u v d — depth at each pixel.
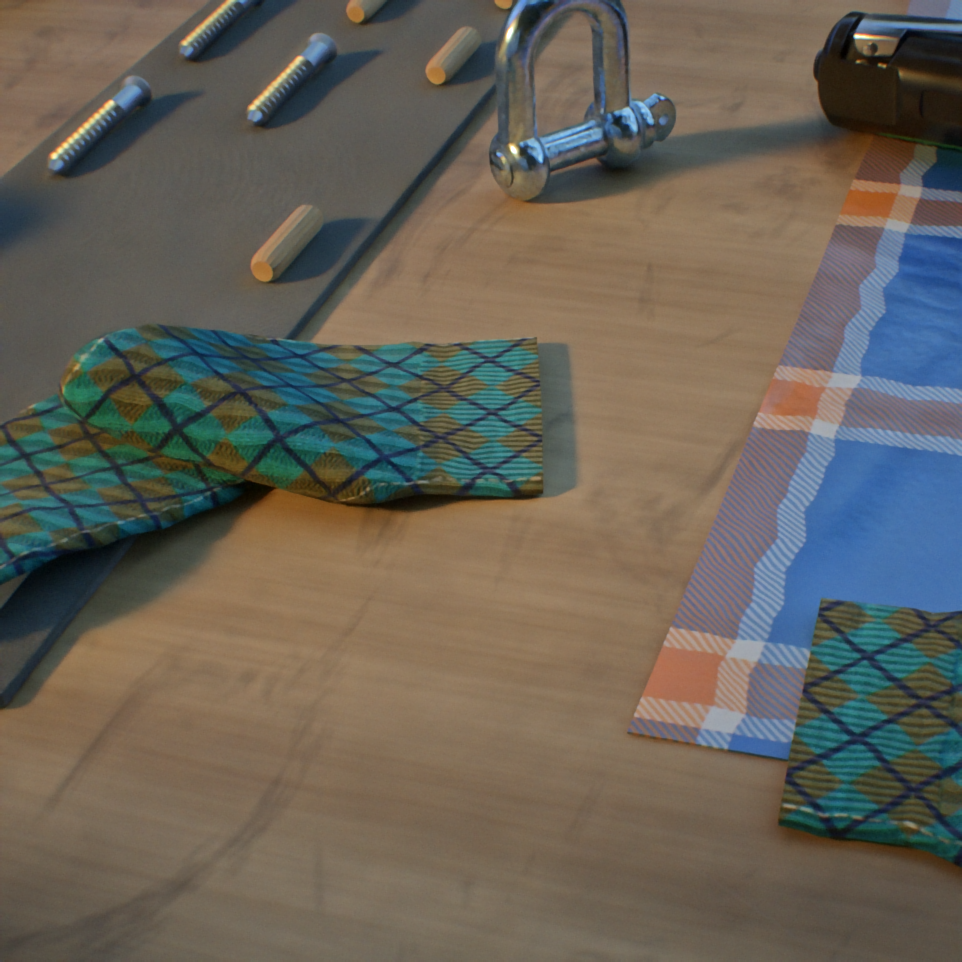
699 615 0.374
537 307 0.472
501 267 0.489
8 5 0.654
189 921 0.315
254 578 0.389
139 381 0.407
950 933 0.307
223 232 0.503
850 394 0.435
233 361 0.423
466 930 0.312
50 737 0.352
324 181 0.525
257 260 0.476
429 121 0.554
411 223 0.510
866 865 0.320
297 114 0.561
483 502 0.407
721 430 0.426
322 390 0.426
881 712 0.344
